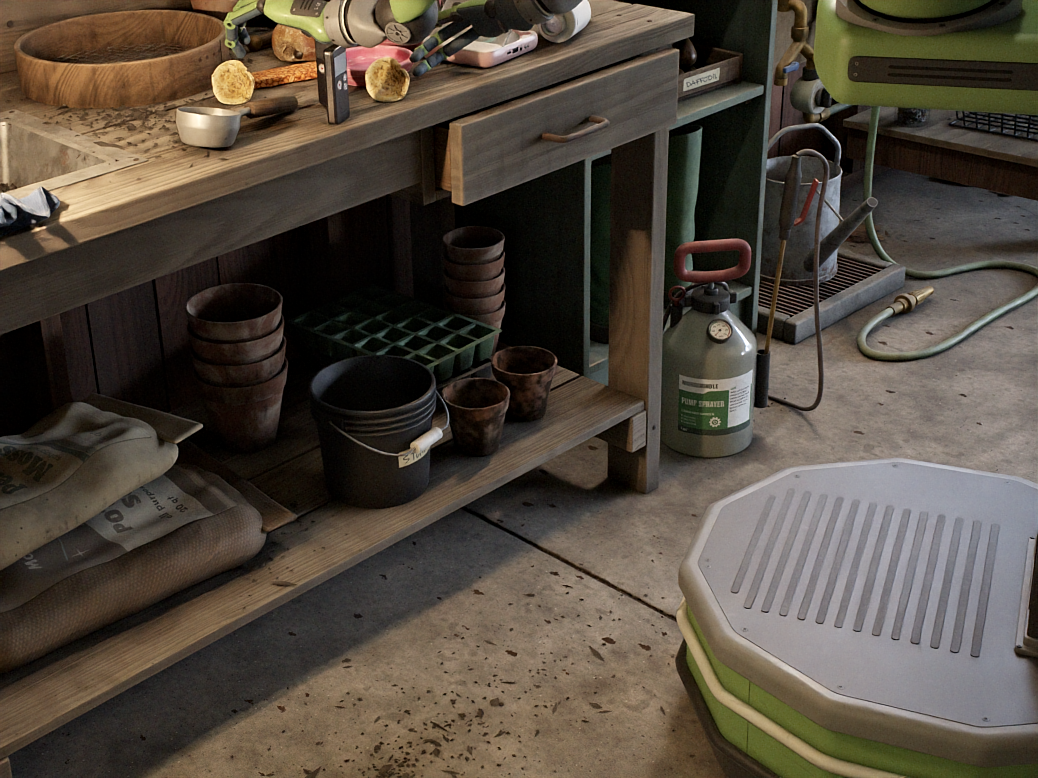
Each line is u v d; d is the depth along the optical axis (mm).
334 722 2291
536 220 2927
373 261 3155
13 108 2203
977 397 3058
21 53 2224
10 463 2265
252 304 2638
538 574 2596
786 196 2755
